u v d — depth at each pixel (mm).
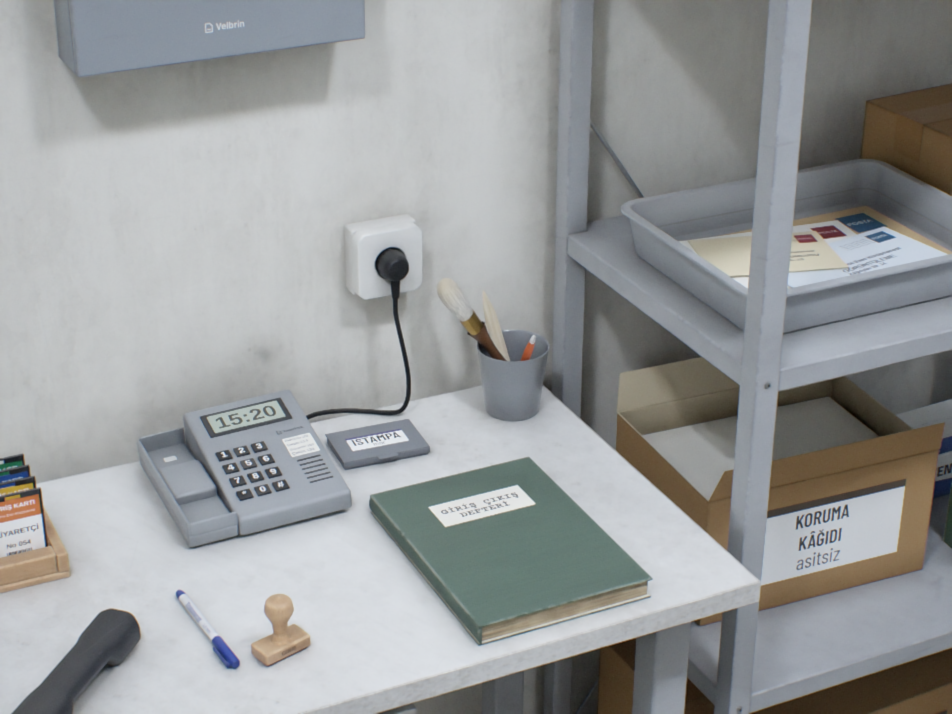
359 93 2071
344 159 2097
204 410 2094
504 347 2222
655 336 2413
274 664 1756
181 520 1941
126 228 2012
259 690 1718
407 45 2072
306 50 2019
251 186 2059
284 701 1703
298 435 2065
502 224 2231
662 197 2162
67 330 2032
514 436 2166
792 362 1902
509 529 1933
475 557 1884
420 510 1968
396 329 2156
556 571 1861
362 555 1931
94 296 2029
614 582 1843
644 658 1961
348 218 2132
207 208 2046
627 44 2203
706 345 1959
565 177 2183
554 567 1867
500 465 2056
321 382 2210
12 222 1950
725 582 1886
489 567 1867
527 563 1874
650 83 2242
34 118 1913
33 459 2080
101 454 2116
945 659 2433
